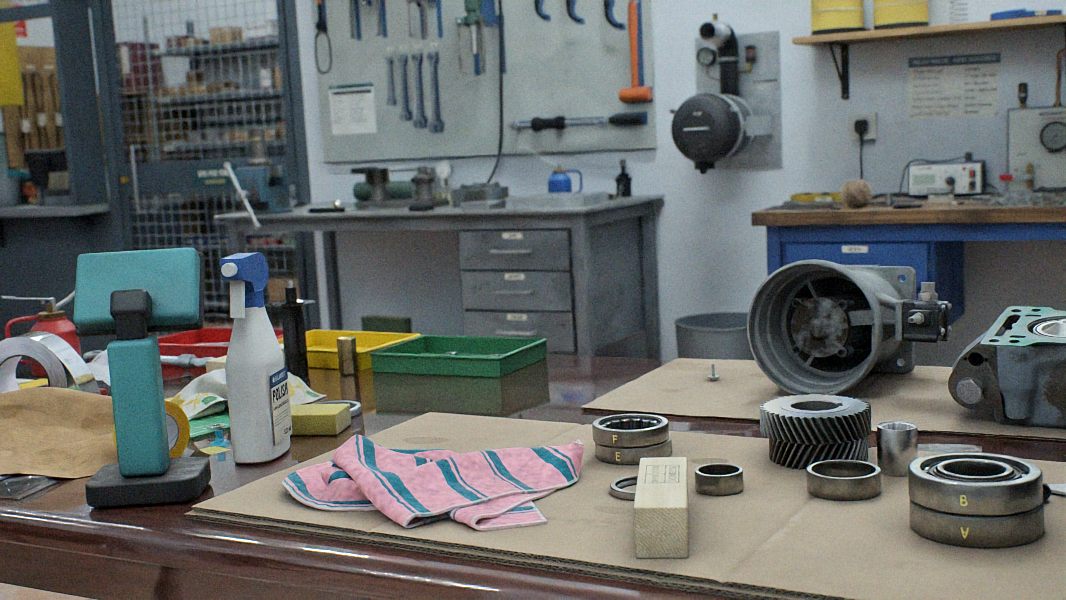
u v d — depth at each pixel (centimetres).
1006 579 97.7
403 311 493.1
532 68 448.7
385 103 480.1
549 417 165.4
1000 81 378.8
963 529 104.9
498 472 128.5
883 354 173.8
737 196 422.4
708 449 140.5
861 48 396.4
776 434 131.0
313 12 489.5
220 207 841.9
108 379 209.8
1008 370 143.2
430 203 425.5
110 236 563.7
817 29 383.6
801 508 118.3
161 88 798.4
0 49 732.4
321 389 192.1
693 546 108.9
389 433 156.1
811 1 385.7
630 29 423.7
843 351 166.0
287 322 196.6
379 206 435.4
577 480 130.3
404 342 212.7
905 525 111.5
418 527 118.2
